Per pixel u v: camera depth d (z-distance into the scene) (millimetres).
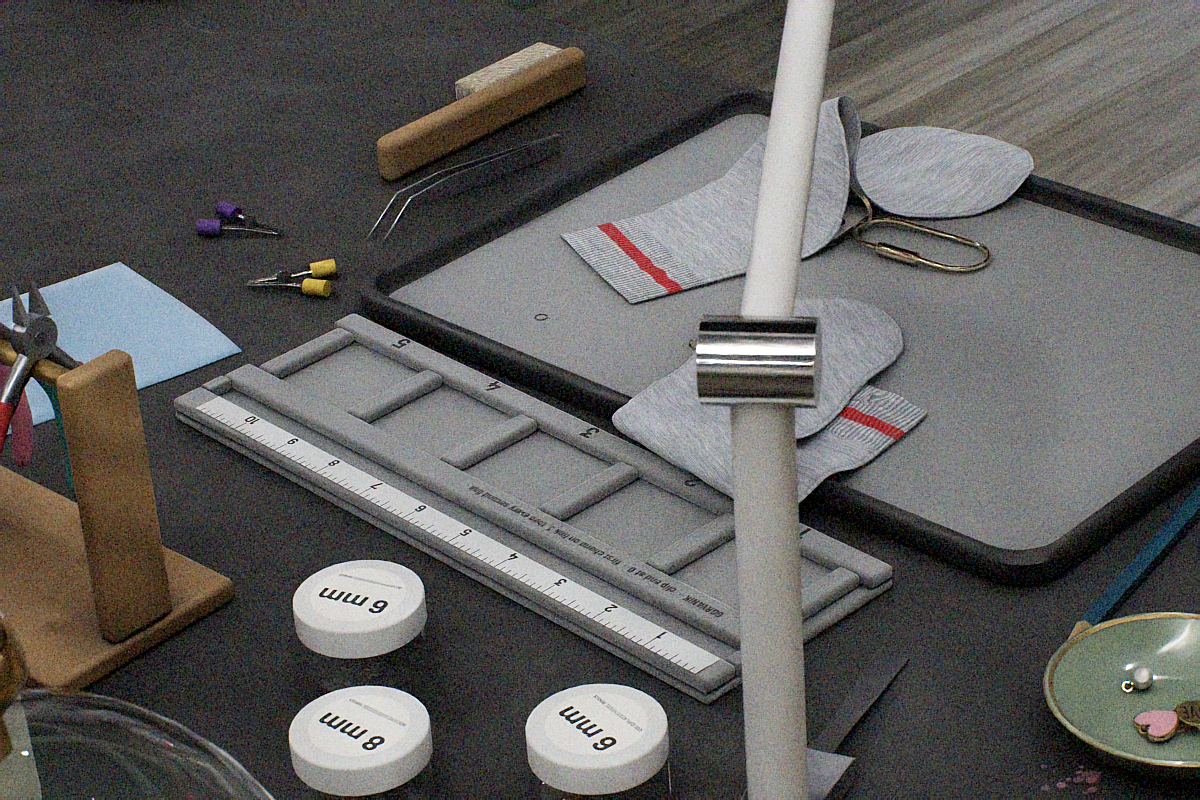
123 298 1286
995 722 980
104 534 1013
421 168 1381
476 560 1069
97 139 1436
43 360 1015
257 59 1510
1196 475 1105
